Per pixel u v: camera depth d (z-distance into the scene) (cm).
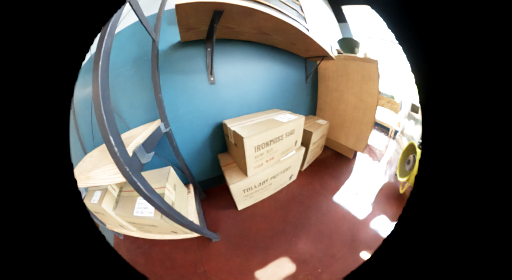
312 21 44.7
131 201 12.6
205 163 49.4
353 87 42.5
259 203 45.5
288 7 30.5
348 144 58.0
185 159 43.3
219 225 34.1
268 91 51.9
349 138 56.6
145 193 8.7
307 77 61.7
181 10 8.1
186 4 6.7
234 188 33.7
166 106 32.0
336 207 29.0
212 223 34.8
